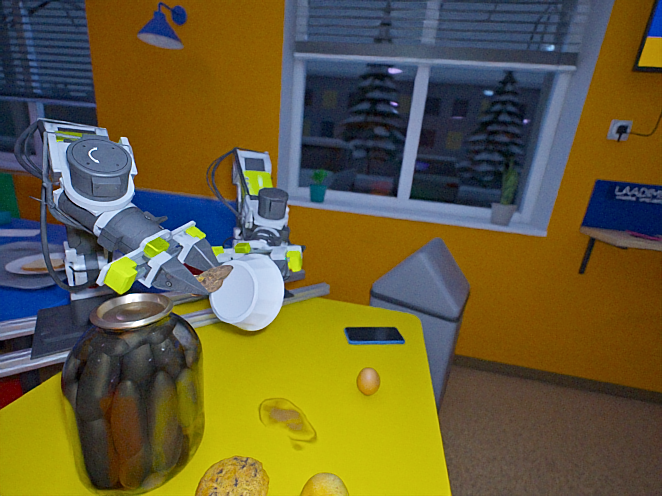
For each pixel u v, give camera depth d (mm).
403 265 1264
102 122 1948
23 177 2097
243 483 402
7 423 469
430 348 1273
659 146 1454
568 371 1813
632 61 1391
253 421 514
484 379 1829
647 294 1628
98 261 630
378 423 535
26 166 382
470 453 1342
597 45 1424
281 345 723
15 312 749
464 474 1247
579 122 1487
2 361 549
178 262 377
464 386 1753
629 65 1397
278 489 415
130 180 386
